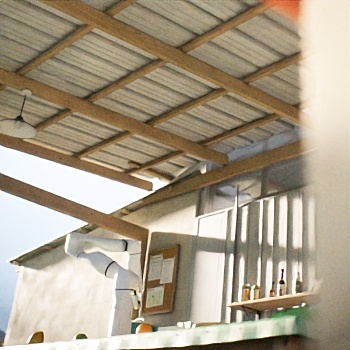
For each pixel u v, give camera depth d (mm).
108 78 5095
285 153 5728
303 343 2070
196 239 6195
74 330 7042
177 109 5513
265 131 5979
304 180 7438
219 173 6283
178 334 2315
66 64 4940
